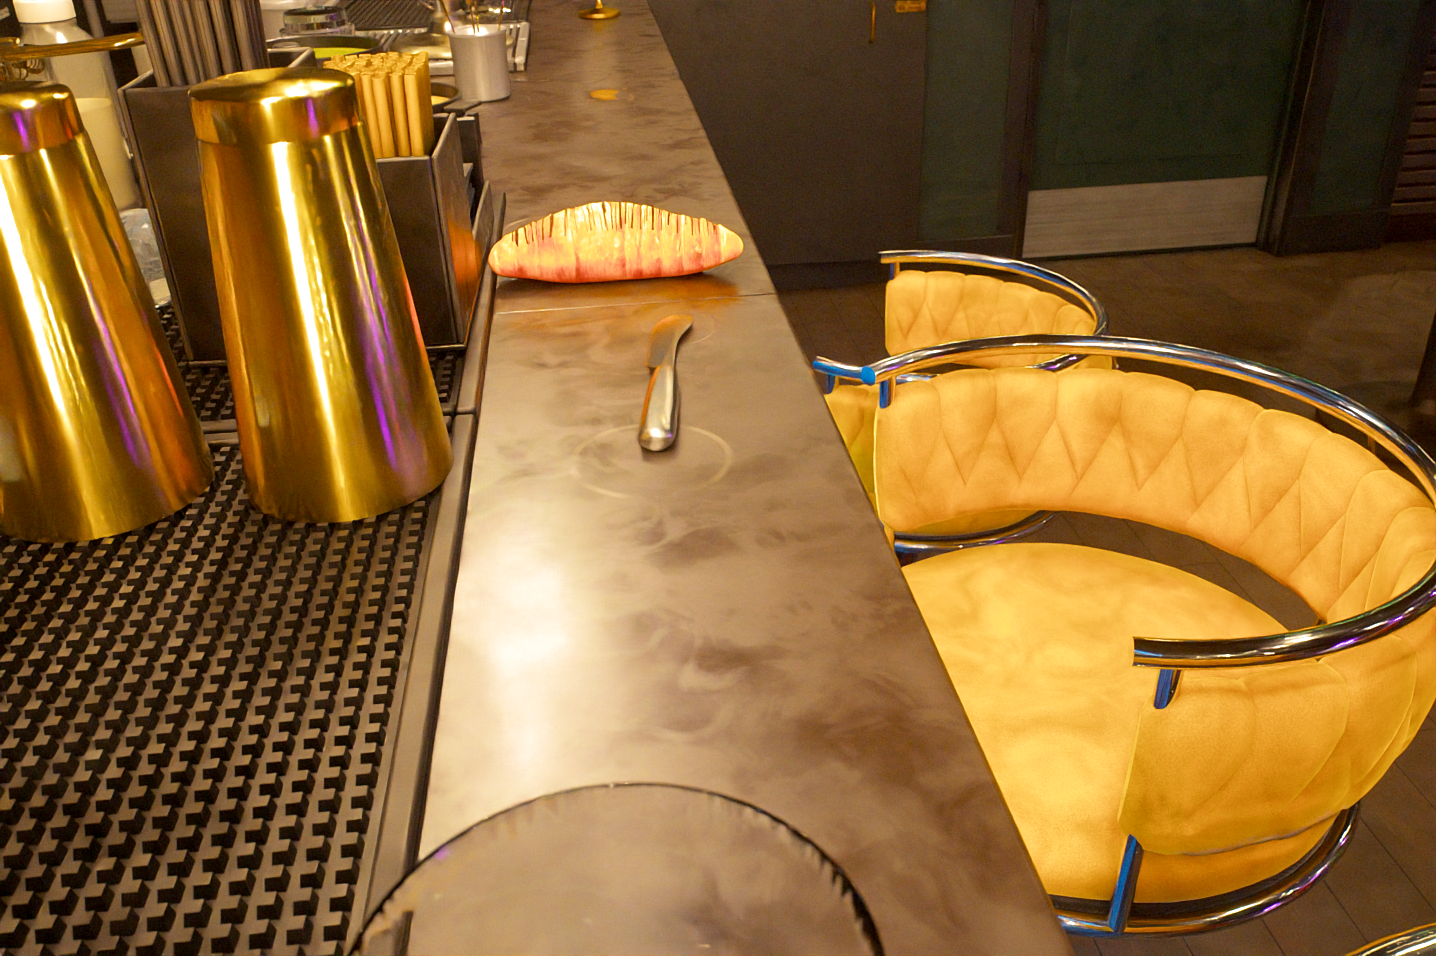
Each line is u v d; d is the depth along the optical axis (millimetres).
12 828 369
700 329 713
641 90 1320
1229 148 3851
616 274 780
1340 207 3902
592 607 468
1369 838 1763
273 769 384
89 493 498
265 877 341
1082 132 3771
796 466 563
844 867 350
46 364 474
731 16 3344
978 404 952
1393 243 4023
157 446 511
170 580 484
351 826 361
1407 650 644
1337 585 833
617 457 576
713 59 3397
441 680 429
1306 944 1605
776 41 3381
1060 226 3915
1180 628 887
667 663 436
